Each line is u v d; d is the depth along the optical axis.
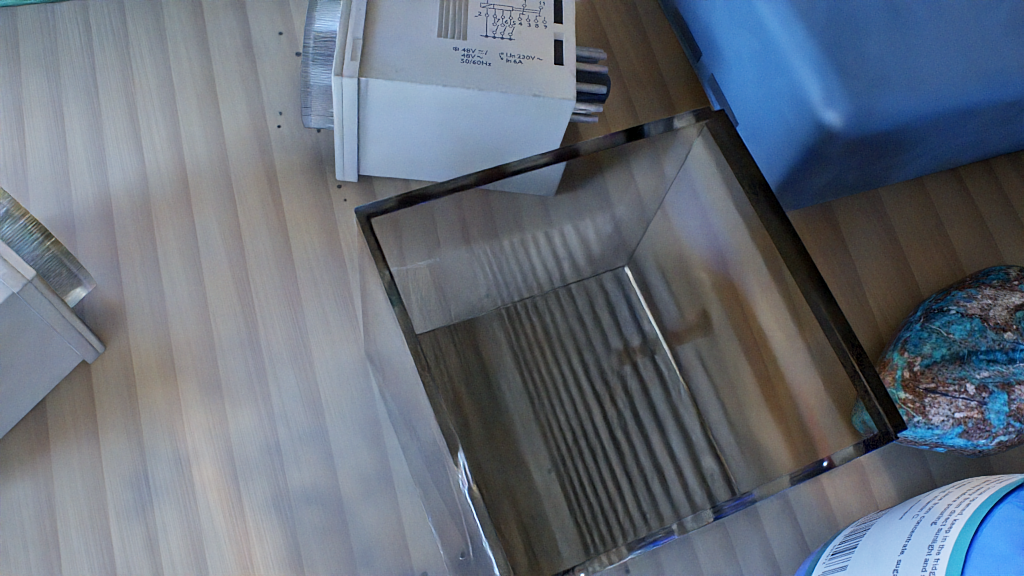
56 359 0.212
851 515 0.233
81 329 0.210
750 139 0.245
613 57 0.285
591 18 0.291
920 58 0.219
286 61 0.269
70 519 0.209
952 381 0.225
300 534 0.214
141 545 0.209
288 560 0.212
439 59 0.219
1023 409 0.222
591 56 0.243
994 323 0.229
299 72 0.268
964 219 0.277
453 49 0.221
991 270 0.244
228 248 0.242
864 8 0.224
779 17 0.221
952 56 0.221
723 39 0.244
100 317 0.230
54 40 0.262
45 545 0.206
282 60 0.269
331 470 0.222
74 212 0.241
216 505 0.215
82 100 0.255
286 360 0.232
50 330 0.202
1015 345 0.228
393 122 0.230
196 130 0.256
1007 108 0.230
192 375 0.227
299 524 0.215
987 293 0.235
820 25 0.219
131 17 0.269
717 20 0.244
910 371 0.228
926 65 0.218
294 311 0.237
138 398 0.223
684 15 0.261
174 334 0.231
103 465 0.215
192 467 0.218
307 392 0.229
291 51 0.271
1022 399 0.223
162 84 0.261
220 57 0.267
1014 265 0.247
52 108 0.253
